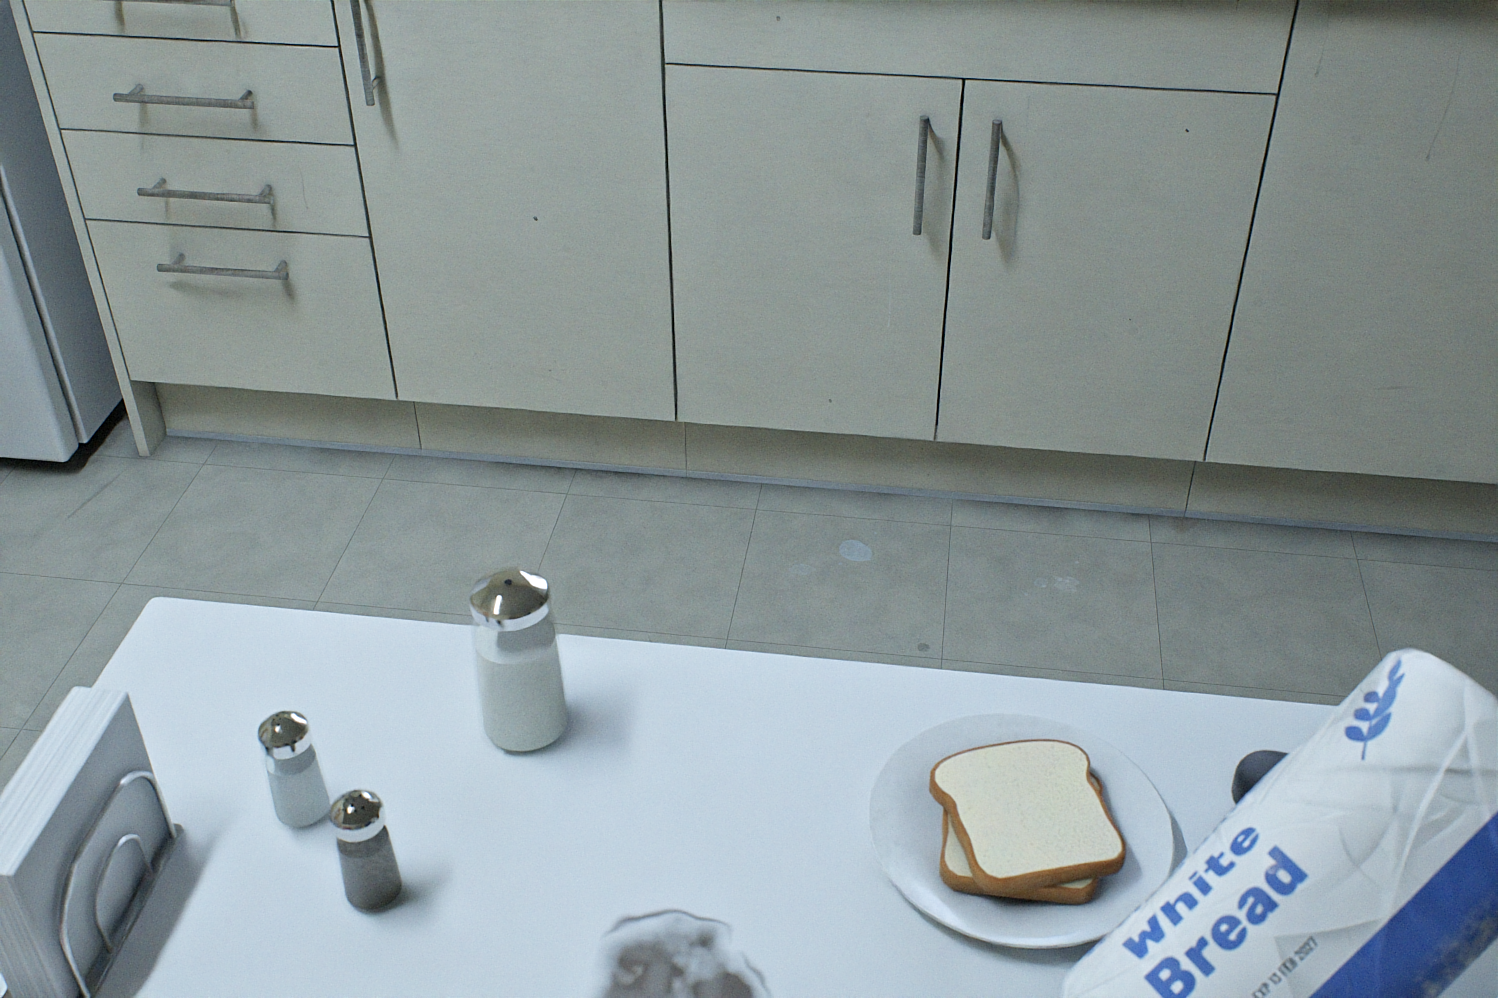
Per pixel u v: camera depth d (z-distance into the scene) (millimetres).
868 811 1076
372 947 1016
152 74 2256
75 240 2567
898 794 1095
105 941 1001
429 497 2589
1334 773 832
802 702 1185
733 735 1159
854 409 2426
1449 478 2350
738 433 2564
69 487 2617
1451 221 2114
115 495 2600
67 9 2214
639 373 2442
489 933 1024
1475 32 1965
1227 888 834
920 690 1194
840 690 1195
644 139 2208
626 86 2165
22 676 2268
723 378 2426
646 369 2436
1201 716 1171
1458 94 2013
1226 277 2208
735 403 2450
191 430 2721
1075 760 1089
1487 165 2062
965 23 2048
